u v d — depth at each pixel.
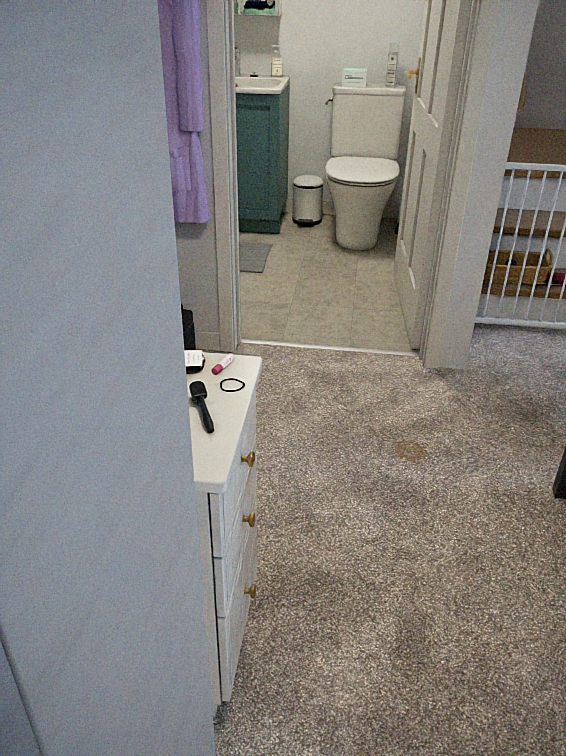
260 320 3.124
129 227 0.149
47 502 0.125
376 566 1.894
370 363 2.814
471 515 2.069
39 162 0.109
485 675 1.615
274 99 3.593
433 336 2.707
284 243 3.932
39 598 0.126
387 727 1.504
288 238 4.000
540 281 2.997
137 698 0.194
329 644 1.681
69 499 0.134
